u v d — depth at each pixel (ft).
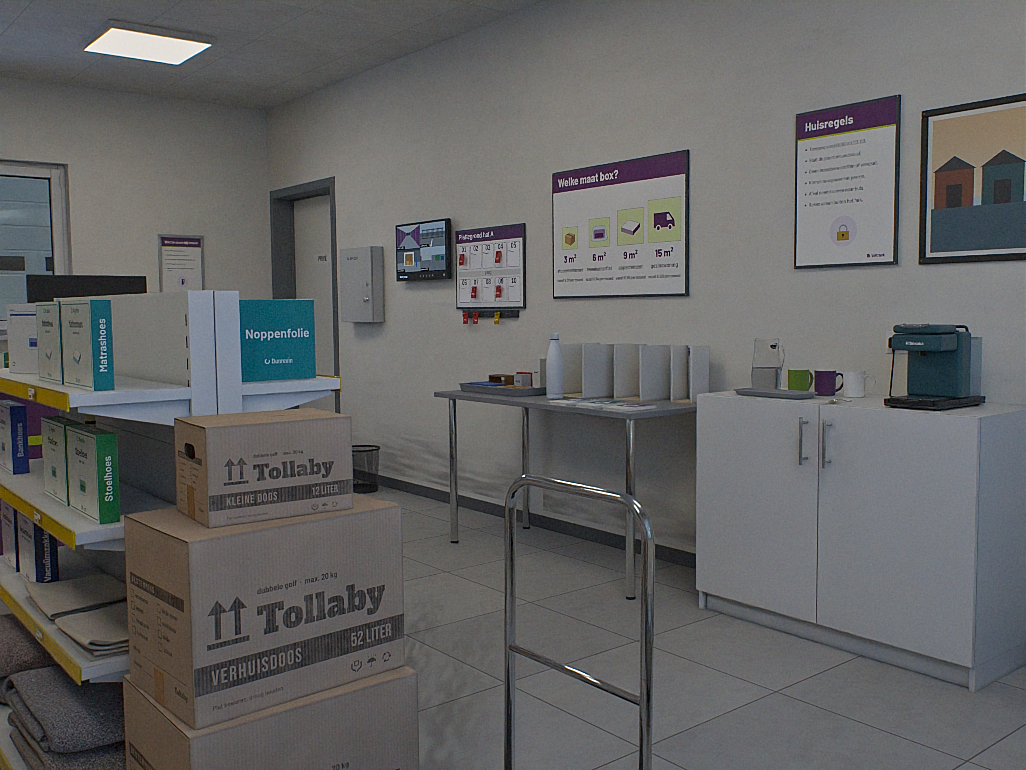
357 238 21.767
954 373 10.309
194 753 5.799
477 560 15.026
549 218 16.598
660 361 14.146
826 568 10.919
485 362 18.257
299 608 6.311
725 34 13.475
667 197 14.408
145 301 7.960
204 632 5.882
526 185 17.031
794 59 12.628
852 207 12.033
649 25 14.569
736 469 11.842
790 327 12.900
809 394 11.490
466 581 13.876
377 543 6.704
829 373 11.773
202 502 6.203
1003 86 10.581
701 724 9.054
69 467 7.503
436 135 19.115
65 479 7.618
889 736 8.763
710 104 13.747
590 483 16.150
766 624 11.796
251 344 7.656
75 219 22.322
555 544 15.991
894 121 11.538
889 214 11.653
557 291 16.462
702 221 13.976
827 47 12.241
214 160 24.317
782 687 9.911
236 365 7.377
